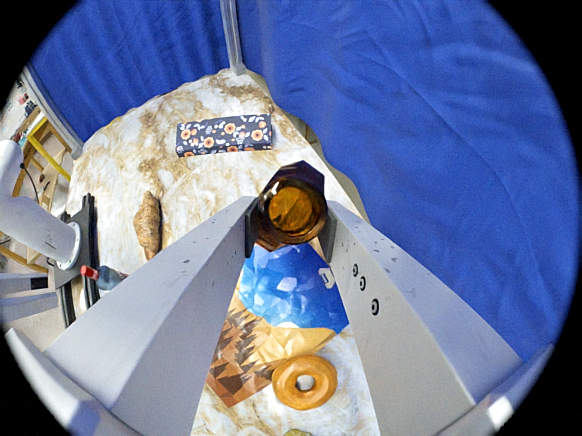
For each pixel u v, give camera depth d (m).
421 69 0.156
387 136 0.272
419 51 0.144
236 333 0.314
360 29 0.183
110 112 0.553
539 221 0.084
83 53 0.286
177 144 0.445
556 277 0.059
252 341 0.309
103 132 0.557
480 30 0.058
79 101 0.418
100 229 0.392
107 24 0.258
